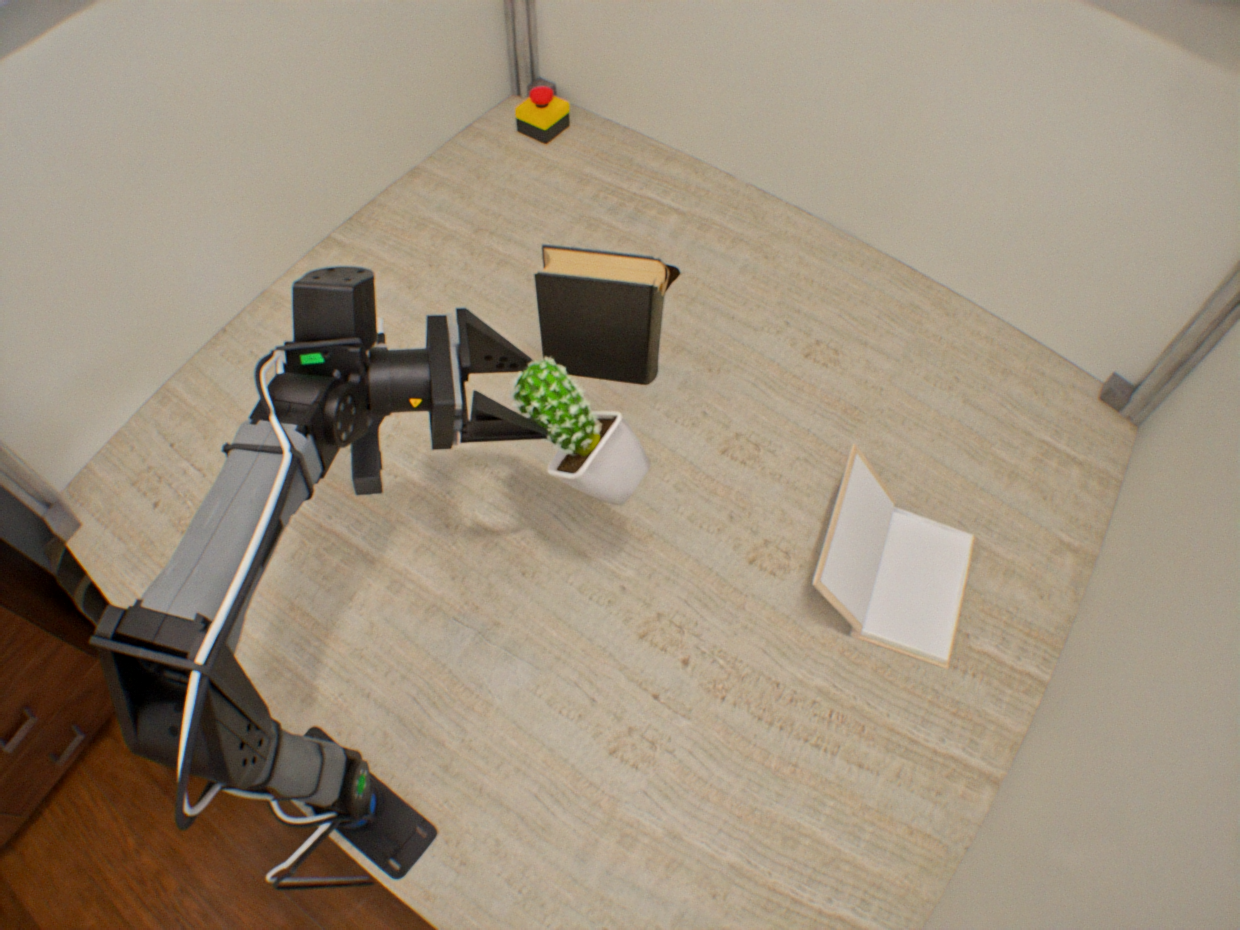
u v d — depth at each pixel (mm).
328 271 615
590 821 763
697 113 1188
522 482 961
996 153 908
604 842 752
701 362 1054
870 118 998
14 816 1260
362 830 735
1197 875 367
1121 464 980
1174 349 882
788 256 1156
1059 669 819
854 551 843
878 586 885
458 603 882
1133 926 390
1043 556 911
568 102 1263
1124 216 840
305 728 803
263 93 907
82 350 870
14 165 656
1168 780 458
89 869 1343
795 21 950
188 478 958
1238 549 542
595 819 764
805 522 937
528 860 741
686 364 1052
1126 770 527
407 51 1082
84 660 1290
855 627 836
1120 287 917
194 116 835
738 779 785
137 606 409
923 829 750
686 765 793
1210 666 491
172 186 867
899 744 800
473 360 719
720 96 1133
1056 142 836
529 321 1087
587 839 753
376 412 645
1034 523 935
